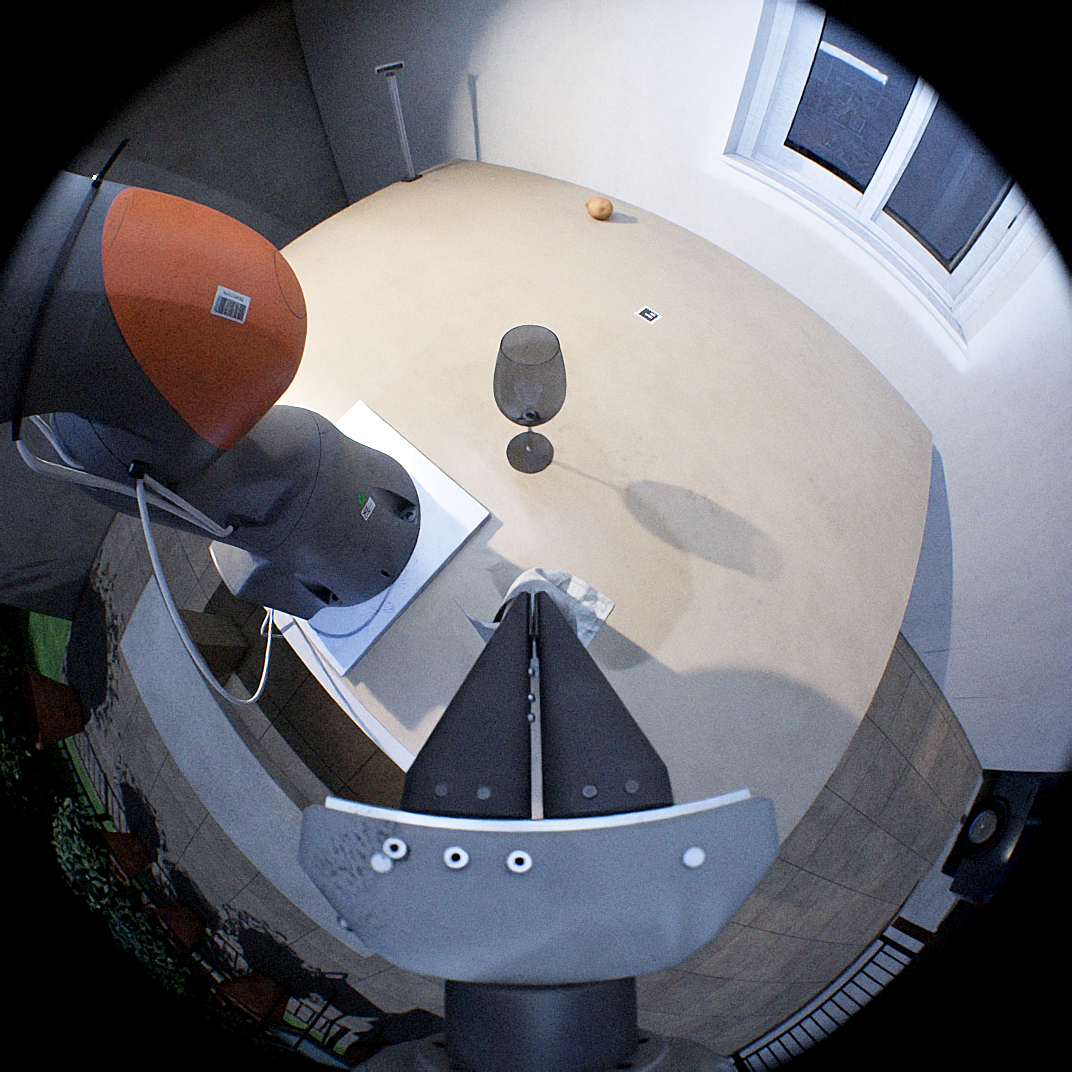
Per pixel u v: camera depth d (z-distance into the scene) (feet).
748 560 1.651
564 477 1.766
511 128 2.509
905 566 1.624
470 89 2.085
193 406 0.443
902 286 1.476
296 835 2.188
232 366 0.469
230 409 0.538
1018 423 1.046
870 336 2.098
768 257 2.330
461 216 2.517
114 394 0.274
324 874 0.181
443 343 2.018
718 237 2.520
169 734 2.344
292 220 4.588
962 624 2.739
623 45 1.054
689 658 1.525
